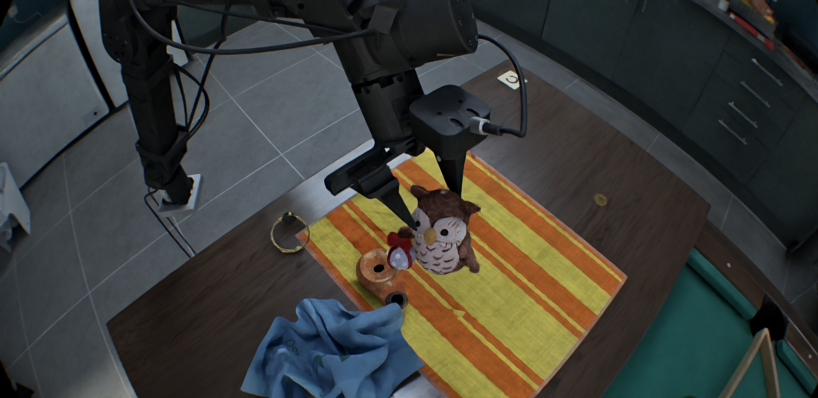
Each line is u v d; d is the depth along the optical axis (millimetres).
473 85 844
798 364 457
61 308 1266
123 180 1734
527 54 2388
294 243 609
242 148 1864
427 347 518
